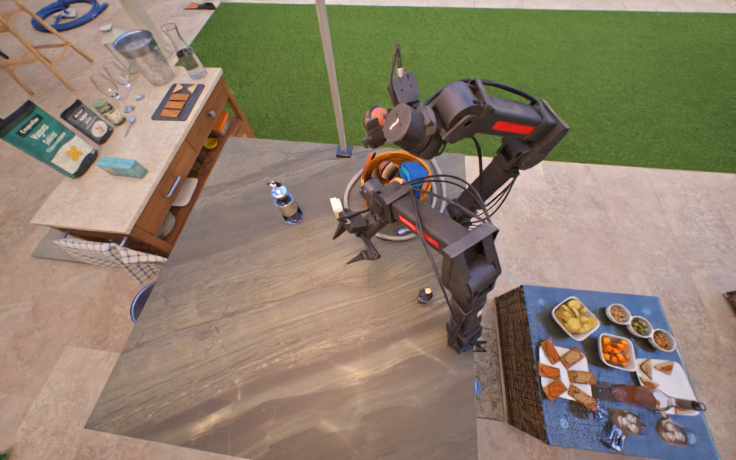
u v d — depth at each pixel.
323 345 0.741
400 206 0.523
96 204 1.130
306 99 2.601
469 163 2.169
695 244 1.792
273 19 3.311
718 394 1.410
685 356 1.495
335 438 0.645
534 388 1.170
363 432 0.649
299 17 3.295
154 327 0.778
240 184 1.006
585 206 1.952
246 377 0.711
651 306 1.279
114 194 1.151
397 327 0.756
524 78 2.636
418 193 0.887
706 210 1.904
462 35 3.003
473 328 0.587
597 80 2.597
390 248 0.866
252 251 0.878
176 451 1.379
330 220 0.922
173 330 0.773
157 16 3.428
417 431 0.646
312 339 0.749
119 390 0.708
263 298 0.806
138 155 1.250
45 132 1.057
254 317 0.782
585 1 3.241
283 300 0.801
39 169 2.299
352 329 0.757
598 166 2.112
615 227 1.868
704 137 2.217
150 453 1.378
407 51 2.902
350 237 0.889
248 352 0.739
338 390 0.691
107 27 2.545
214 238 0.905
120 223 1.083
